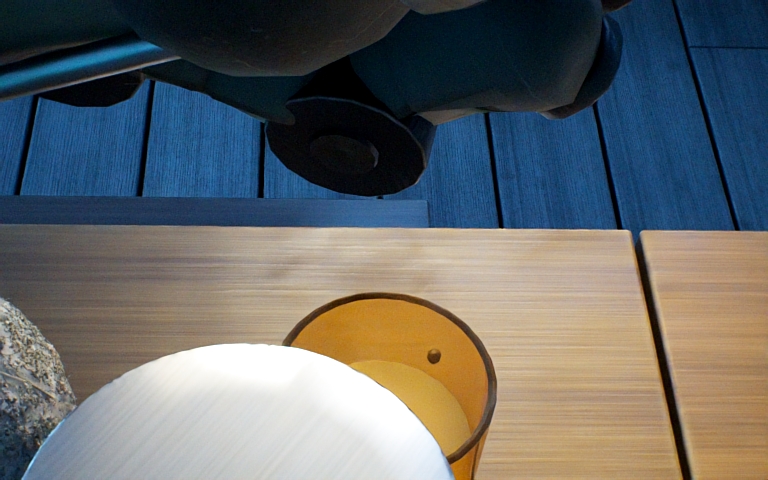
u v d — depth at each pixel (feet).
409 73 0.334
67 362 1.675
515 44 0.317
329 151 0.360
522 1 0.316
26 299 1.736
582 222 5.163
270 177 5.227
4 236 1.804
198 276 1.778
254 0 0.214
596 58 0.332
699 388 1.705
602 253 1.846
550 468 1.614
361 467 0.940
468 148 5.394
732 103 5.661
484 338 1.737
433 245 1.837
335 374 0.991
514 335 1.743
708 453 1.641
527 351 1.728
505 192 5.244
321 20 0.220
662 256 1.848
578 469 1.615
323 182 0.377
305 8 0.216
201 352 0.997
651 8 6.051
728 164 5.418
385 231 1.849
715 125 5.566
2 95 0.257
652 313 1.805
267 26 0.219
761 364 1.736
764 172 5.400
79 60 0.248
